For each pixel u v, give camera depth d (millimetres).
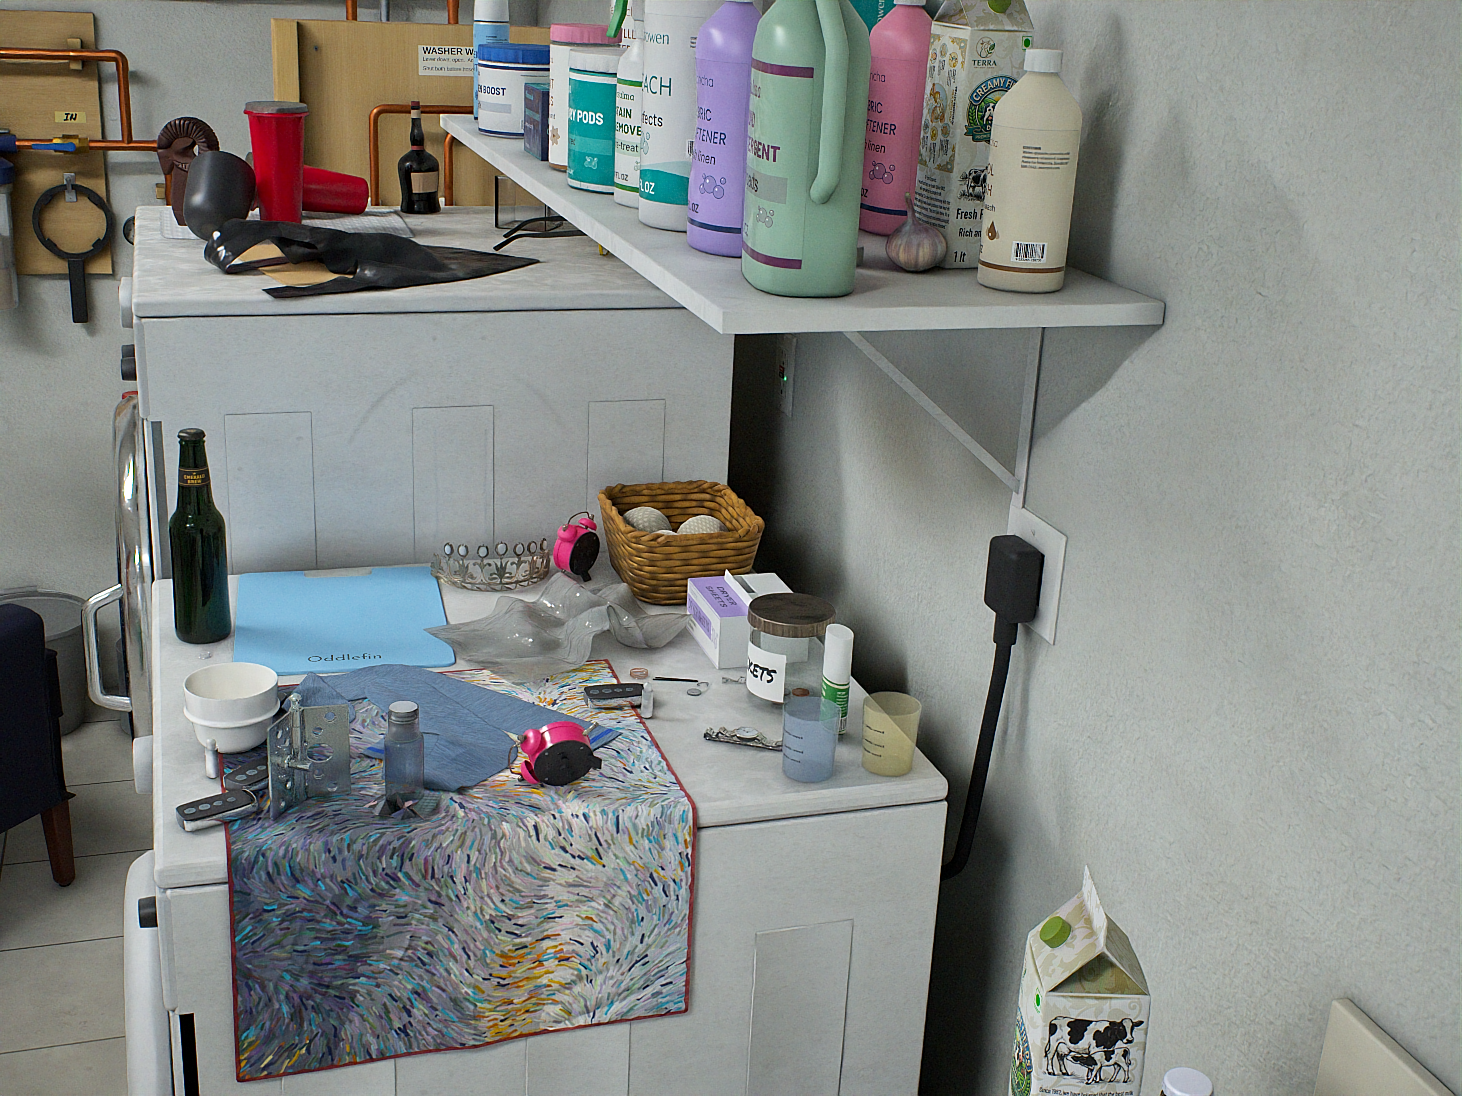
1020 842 1782
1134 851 1564
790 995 1652
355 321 2015
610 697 1733
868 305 1386
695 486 2161
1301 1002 1337
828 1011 1673
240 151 3699
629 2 2502
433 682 1766
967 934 1921
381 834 1471
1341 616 1262
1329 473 1266
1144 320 1458
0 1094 2619
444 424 2089
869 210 1725
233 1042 1485
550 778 1564
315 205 2480
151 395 1972
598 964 1568
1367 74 1200
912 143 1685
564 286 2111
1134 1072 1068
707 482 2166
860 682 2184
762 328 1353
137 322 1942
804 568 2358
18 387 3722
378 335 2029
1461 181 1119
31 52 3433
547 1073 1596
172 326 1953
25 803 3014
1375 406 1213
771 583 1932
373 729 1666
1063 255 1470
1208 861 1450
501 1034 1560
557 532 2184
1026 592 1688
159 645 1834
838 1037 1688
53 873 3172
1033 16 1650
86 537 3876
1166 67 1438
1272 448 1330
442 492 2118
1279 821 1350
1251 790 1384
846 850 1616
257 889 1437
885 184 1702
